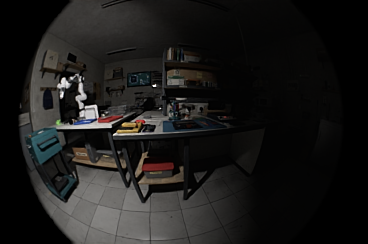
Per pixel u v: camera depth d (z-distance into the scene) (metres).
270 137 0.865
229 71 1.107
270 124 0.754
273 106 1.809
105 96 3.507
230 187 0.887
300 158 0.820
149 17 1.263
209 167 1.321
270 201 0.499
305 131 0.966
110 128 0.719
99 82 3.010
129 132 0.535
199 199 0.787
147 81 3.728
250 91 1.268
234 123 0.730
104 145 1.180
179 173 0.818
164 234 0.405
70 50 0.979
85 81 2.095
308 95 0.820
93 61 2.276
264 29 1.065
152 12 1.119
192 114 1.230
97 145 1.058
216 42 2.362
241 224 0.403
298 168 0.688
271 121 0.819
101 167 1.106
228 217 0.519
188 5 0.983
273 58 1.577
